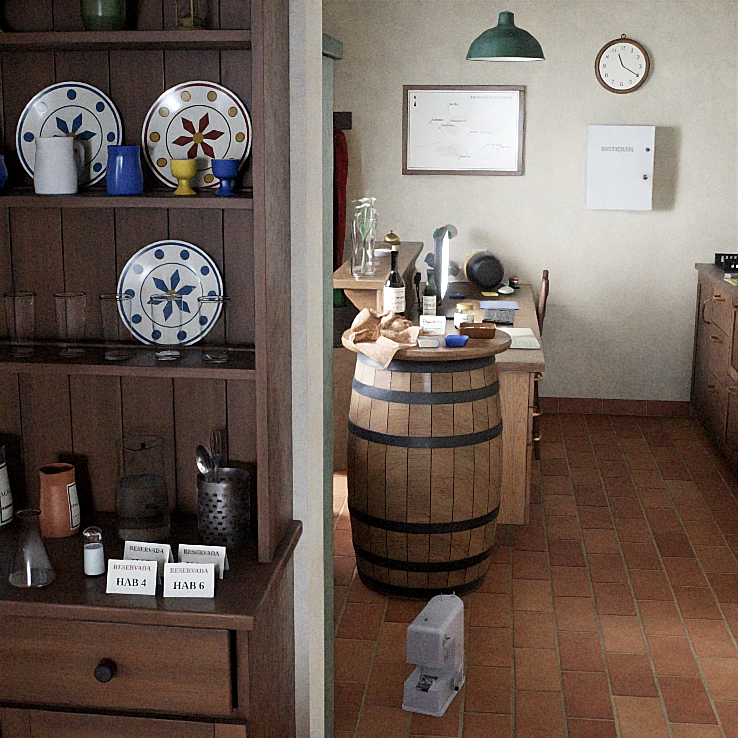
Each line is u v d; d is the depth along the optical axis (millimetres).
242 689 1927
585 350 6599
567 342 6601
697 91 6231
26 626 1926
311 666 2409
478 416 3936
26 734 1970
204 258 2192
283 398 2164
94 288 2243
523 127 6349
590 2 6191
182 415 2278
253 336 2228
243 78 2125
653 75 6237
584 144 6356
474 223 6517
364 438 3983
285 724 2284
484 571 4160
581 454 5857
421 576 4012
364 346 3877
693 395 6457
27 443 2328
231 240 2192
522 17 6247
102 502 2337
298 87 2131
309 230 2222
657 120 6286
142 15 2121
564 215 6453
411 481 3911
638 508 5041
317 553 2449
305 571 2335
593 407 6656
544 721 3236
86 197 1978
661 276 6463
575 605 4023
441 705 3272
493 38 4460
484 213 6500
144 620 1882
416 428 3880
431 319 4108
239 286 2210
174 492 2315
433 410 3871
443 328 4097
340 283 4391
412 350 3809
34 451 2330
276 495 2122
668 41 6190
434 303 4231
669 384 6586
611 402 6638
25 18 2146
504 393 4442
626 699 3359
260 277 1968
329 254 2666
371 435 3956
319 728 2552
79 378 2286
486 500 4023
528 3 6228
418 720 3240
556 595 4108
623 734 3164
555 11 6221
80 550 2131
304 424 2269
